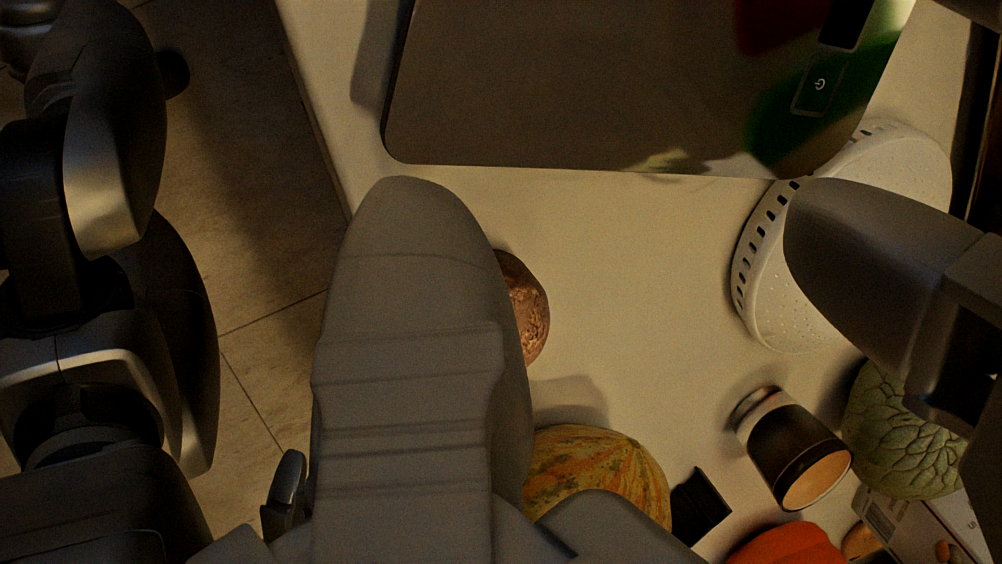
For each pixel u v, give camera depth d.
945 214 0.116
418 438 0.056
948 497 0.564
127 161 0.487
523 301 0.314
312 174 1.347
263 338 1.509
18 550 0.331
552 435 0.382
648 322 0.397
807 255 0.128
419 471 0.054
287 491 0.650
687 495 0.502
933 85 0.380
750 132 0.316
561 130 0.279
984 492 0.100
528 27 0.250
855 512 0.662
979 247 0.109
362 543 0.050
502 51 0.251
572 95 0.272
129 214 0.492
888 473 0.476
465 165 0.272
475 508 0.052
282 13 0.239
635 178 0.337
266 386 1.582
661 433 0.463
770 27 0.288
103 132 0.478
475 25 0.242
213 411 0.677
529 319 0.315
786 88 0.309
